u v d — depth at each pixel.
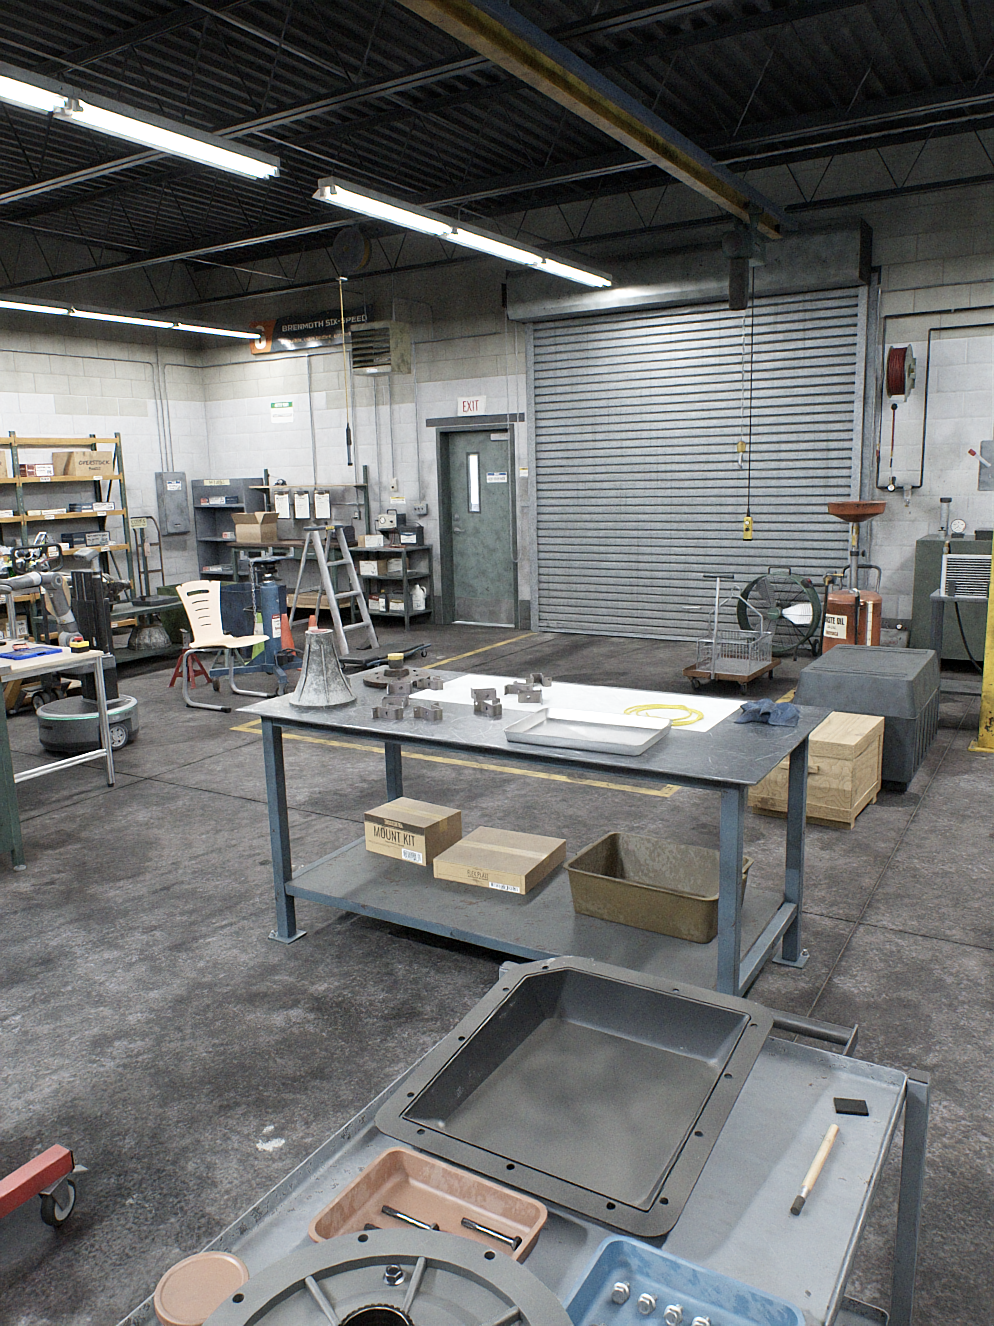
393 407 10.552
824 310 8.083
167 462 11.541
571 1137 1.168
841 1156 1.124
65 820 4.874
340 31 5.571
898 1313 1.271
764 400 8.470
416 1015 3.037
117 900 3.928
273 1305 0.794
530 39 3.900
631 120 5.090
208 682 8.042
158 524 11.544
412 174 8.421
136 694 7.686
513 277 9.069
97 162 5.781
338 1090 2.676
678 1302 0.930
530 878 3.388
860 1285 1.984
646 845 3.401
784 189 8.117
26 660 5.051
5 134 7.060
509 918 3.183
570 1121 1.197
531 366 9.534
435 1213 1.053
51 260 10.093
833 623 6.979
